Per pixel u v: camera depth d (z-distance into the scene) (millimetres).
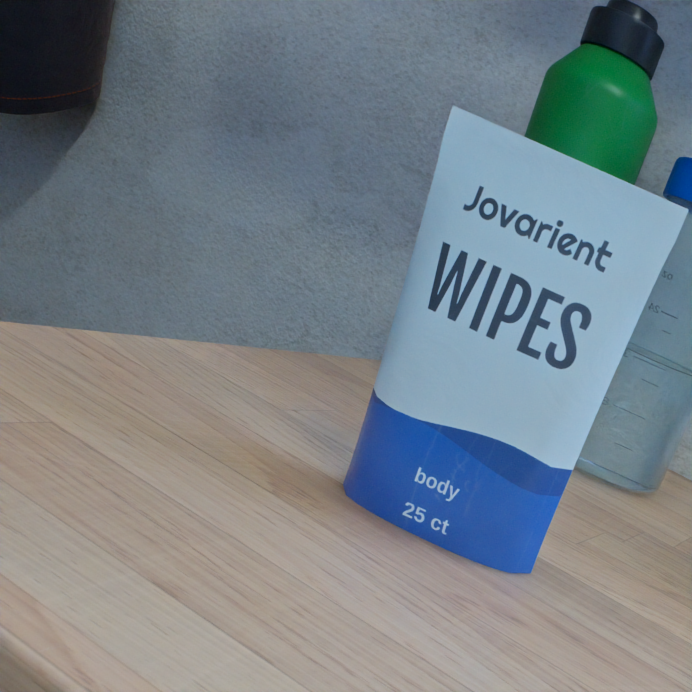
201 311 864
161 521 254
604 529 447
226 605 226
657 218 295
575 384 307
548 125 519
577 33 664
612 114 511
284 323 826
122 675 183
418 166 739
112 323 916
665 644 332
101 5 798
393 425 318
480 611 289
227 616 222
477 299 303
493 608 296
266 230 815
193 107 822
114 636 194
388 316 778
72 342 370
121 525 242
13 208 944
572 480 518
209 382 398
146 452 296
